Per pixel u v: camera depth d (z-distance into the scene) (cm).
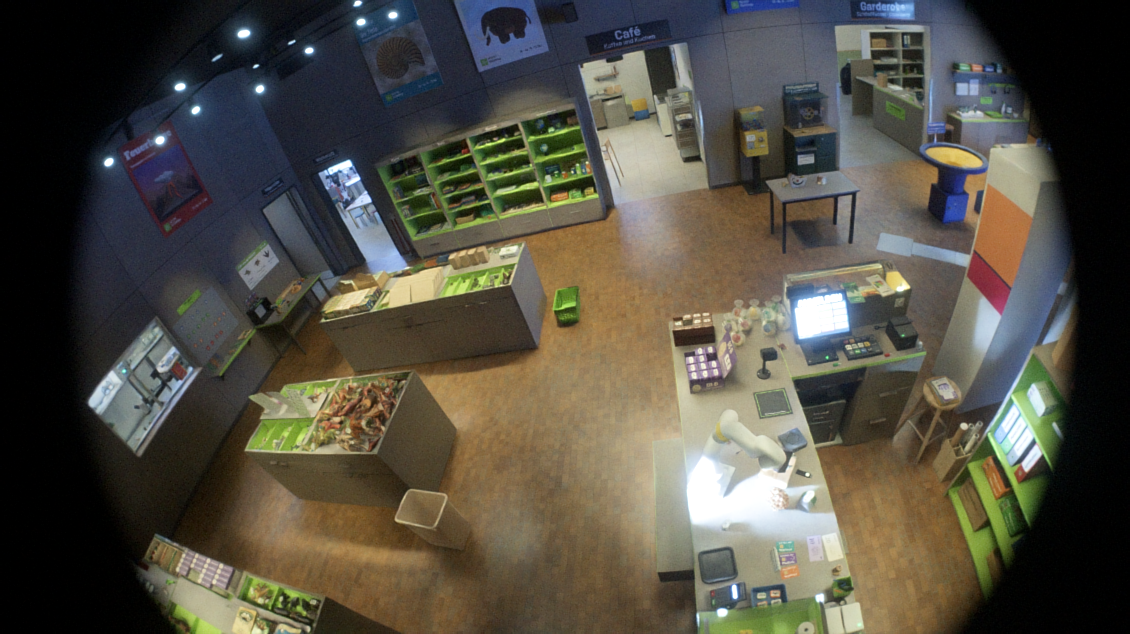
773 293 447.7
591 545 292.4
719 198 647.9
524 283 472.4
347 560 322.6
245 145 591.2
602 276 562.1
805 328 239.9
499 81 597.0
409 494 311.5
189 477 427.2
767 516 185.9
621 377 416.2
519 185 685.3
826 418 276.5
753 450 169.9
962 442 222.4
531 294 490.3
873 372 237.9
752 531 182.6
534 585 277.4
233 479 436.1
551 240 681.3
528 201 711.6
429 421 372.4
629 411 381.4
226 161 552.3
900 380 240.8
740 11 495.4
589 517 311.0
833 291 235.4
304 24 526.3
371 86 605.9
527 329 466.5
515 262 459.8
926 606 179.3
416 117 638.7
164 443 402.3
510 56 568.8
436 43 561.9
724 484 205.3
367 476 322.7
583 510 317.0
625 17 524.3
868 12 458.5
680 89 732.7
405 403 343.0
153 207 419.5
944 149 437.4
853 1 453.8
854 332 255.1
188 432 443.4
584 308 518.7
